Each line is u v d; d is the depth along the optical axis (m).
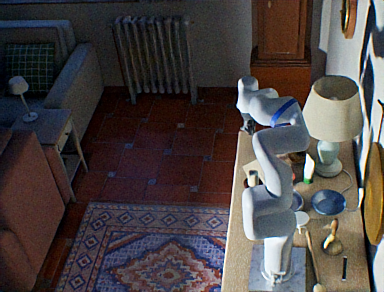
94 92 4.077
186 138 4.001
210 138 3.975
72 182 3.742
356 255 1.900
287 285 1.822
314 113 1.973
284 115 1.606
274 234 1.664
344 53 2.856
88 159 3.917
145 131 4.109
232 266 1.914
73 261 3.215
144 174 3.745
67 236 3.376
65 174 3.404
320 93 2.106
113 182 3.712
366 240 1.995
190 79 4.140
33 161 2.882
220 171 3.699
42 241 3.011
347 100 1.900
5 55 3.853
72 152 3.846
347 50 2.730
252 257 1.924
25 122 3.378
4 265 2.710
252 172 1.878
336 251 1.909
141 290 3.016
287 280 1.835
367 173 1.556
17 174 2.708
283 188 1.566
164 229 3.341
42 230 3.005
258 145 1.532
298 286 1.815
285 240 1.694
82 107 3.844
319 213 2.064
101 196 3.619
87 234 3.367
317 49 3.968
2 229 2.696
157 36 4.020
